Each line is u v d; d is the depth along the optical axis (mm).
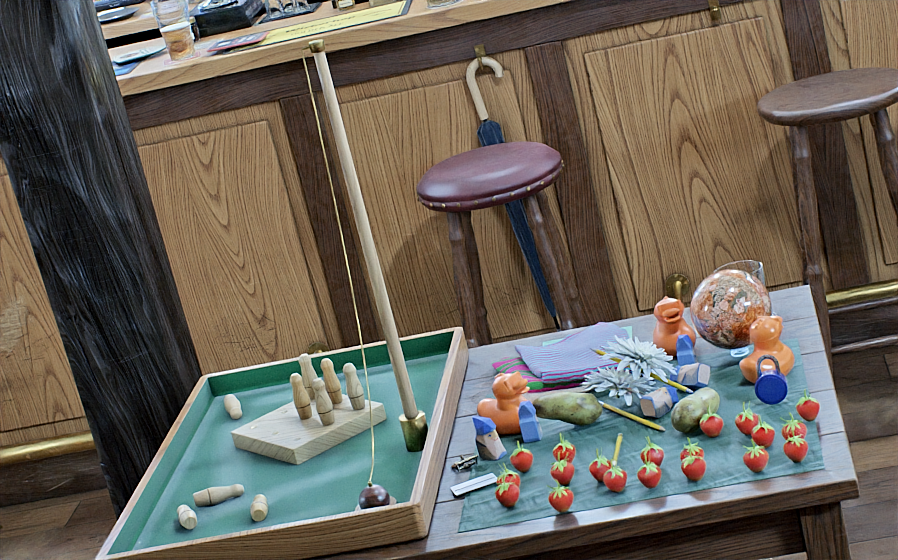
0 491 5323
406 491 2873
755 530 2699
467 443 3044
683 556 2720
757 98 4813
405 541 2747
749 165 4867
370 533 2747
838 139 4822
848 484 2619
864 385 4771
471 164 4530
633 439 2906
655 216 4929
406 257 5020
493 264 5005
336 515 2753
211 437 3277
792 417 2745
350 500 2889
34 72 3333
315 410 3202
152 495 3056
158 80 4842
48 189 3396
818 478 2641
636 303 5018
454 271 4519
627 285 5005
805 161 4373
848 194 4863
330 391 3196
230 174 4991
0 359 5207
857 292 4753
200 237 5051
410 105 4894
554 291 4499
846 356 4971
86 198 3394
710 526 2703
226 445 3225
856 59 4762
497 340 5083
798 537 2697
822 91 4436
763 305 3067
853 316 4960
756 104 4818
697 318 3086
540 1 4699
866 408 4639
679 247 4949
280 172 4980
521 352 3260
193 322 5126
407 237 5003
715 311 3058
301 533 2756
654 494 2711
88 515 5135
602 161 4910
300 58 4795
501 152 4572
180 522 2923
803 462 2697
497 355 3391
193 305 5111
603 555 2731
